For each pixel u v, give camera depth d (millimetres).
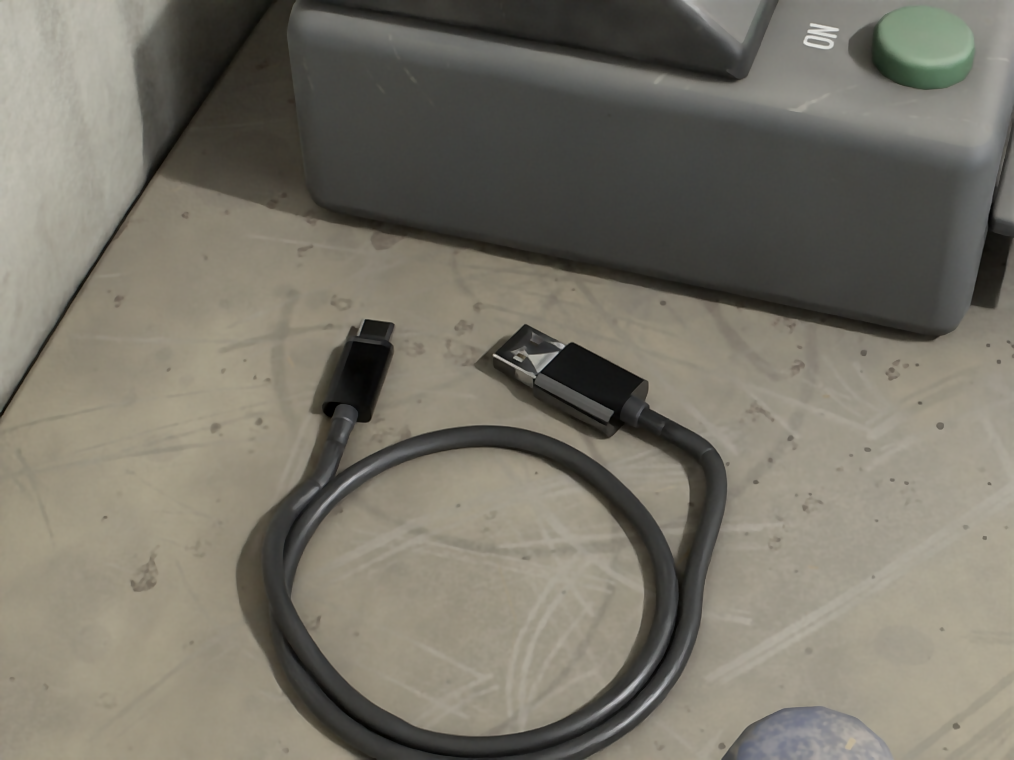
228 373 418
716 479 408
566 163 423
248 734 362
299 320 430
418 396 420
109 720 359
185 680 367
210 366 419
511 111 414
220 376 417
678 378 432
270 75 483
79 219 428
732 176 417
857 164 408
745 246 432
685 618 386
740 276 439
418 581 389
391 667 376
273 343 425
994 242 472
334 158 434
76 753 353
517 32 402
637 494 410
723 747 374
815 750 285
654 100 405
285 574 381
